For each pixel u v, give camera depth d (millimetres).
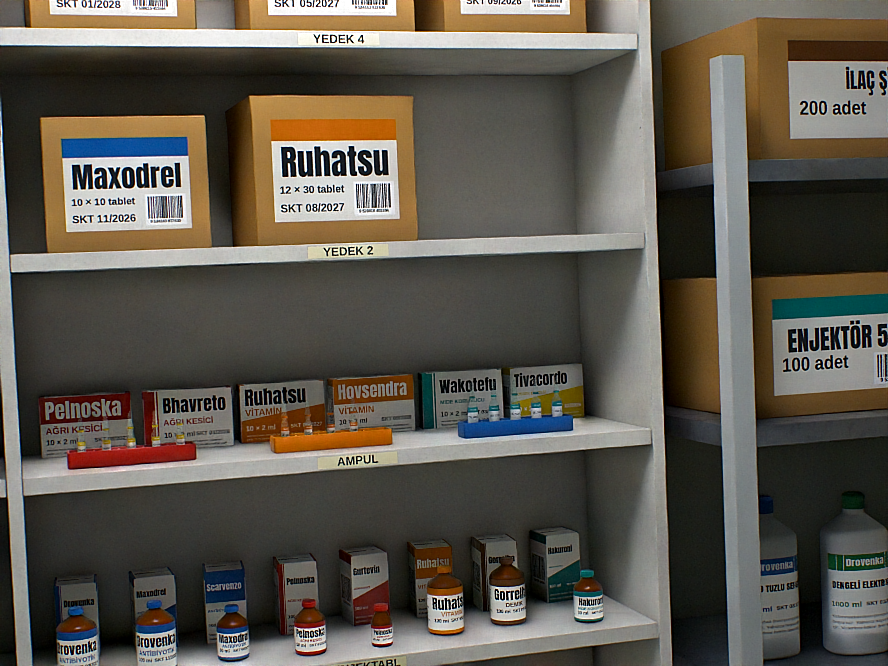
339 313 2146
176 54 1875
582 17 2008
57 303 2025
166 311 2070
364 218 1934
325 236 1917
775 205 2383
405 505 2187
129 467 1840
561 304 2251
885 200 2445
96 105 2031
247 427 2052
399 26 1934
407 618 2125
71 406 1981
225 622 1924
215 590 2023
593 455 2239
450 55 1983
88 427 1988
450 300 2197
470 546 2220
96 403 1989
